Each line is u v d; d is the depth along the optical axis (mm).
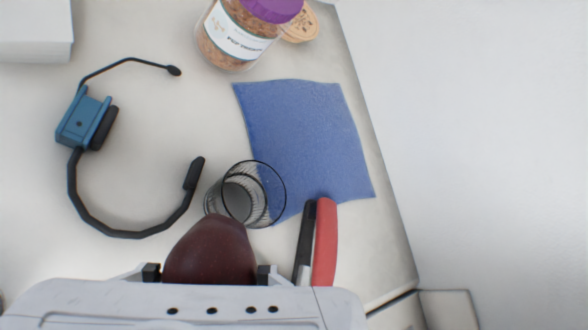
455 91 565
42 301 177
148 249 402
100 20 447
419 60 612
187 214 441
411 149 644
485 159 537
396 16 640
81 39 426
